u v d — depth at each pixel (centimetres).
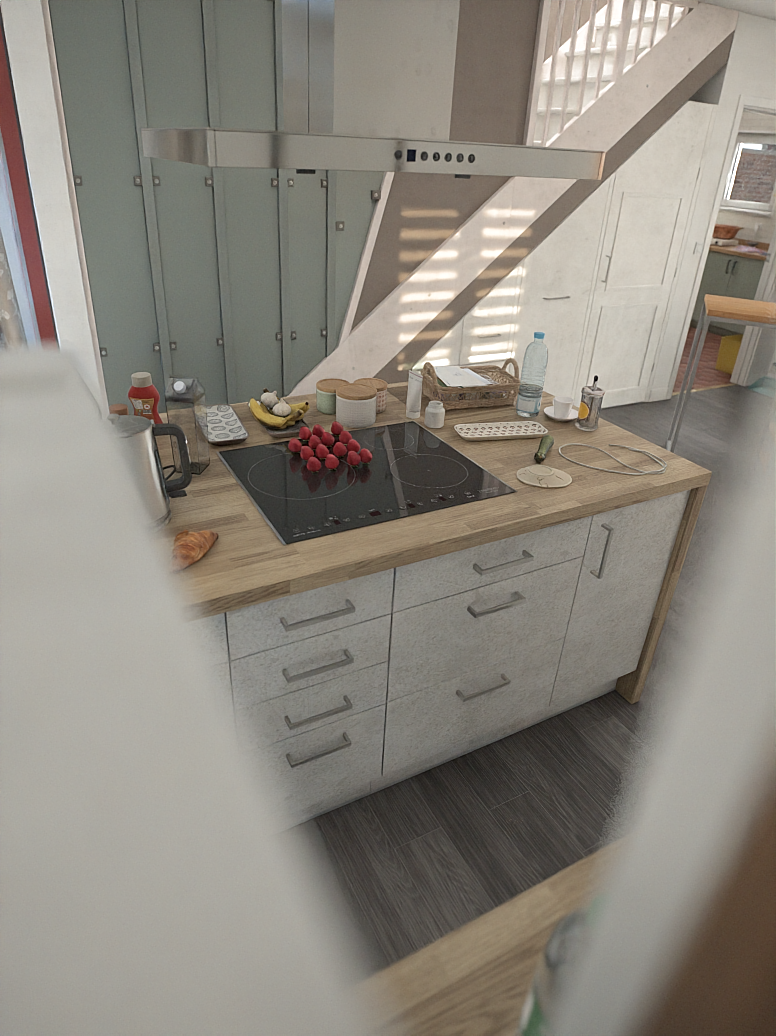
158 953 7.1
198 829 8.5
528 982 70.0
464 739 194.5
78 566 13.5
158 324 320.5
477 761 206.9
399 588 152.9
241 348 347.4
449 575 159.0
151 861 8.0
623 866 12.0
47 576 13.1
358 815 188.2
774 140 694.8
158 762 9.3
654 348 496.3
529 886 171.7
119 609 12.3
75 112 267.9
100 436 19.3
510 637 182.3
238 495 163.7
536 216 394.7
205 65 281.9
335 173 327.8
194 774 9.2
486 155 133.8
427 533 151.9
